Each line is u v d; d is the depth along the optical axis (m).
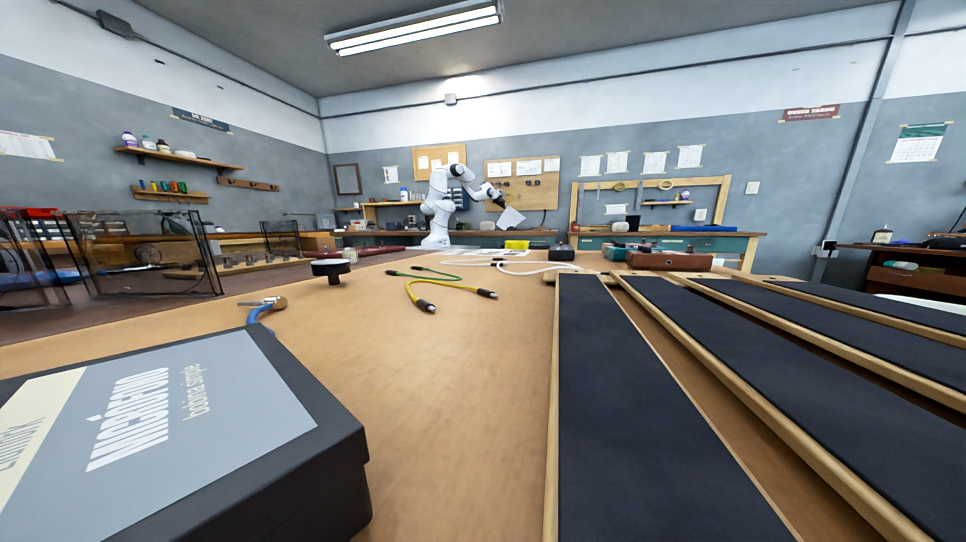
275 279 0.377
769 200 1.928
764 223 1.972
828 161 1.791
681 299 0.203
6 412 0.063
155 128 1.605
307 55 1.977
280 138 2.315
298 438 0.055
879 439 0.070
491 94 2.202
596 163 2.153
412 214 2.705
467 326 0.194
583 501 0.055
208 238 0.591
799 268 1.990
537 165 2.235
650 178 2.084
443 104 2.339
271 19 1.633
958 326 0.146
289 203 2.424
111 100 1.444
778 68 1.734
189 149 1.756
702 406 0.107
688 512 0.053
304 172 2.549
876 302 0.191
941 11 1.502
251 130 2.097
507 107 2.212
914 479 0.059
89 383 0.075
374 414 0.104
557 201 2.290
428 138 2.454
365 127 2.585
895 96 1.634
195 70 1.763
